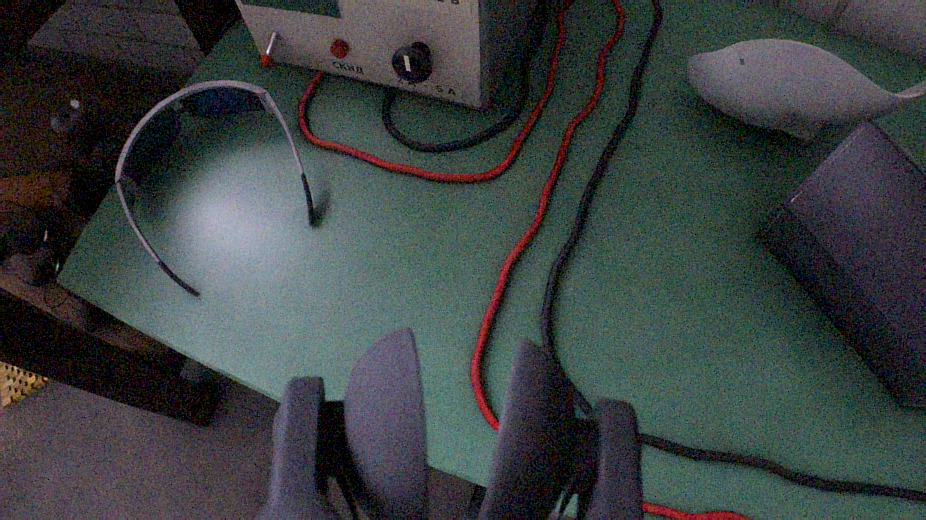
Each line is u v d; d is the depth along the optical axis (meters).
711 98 0.369
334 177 0.385
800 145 0.382
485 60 0.353
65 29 1.027
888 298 0.245
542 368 0.085
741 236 0.348
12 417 0.905
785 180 0.367
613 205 0.364
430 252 0.354
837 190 0.263
